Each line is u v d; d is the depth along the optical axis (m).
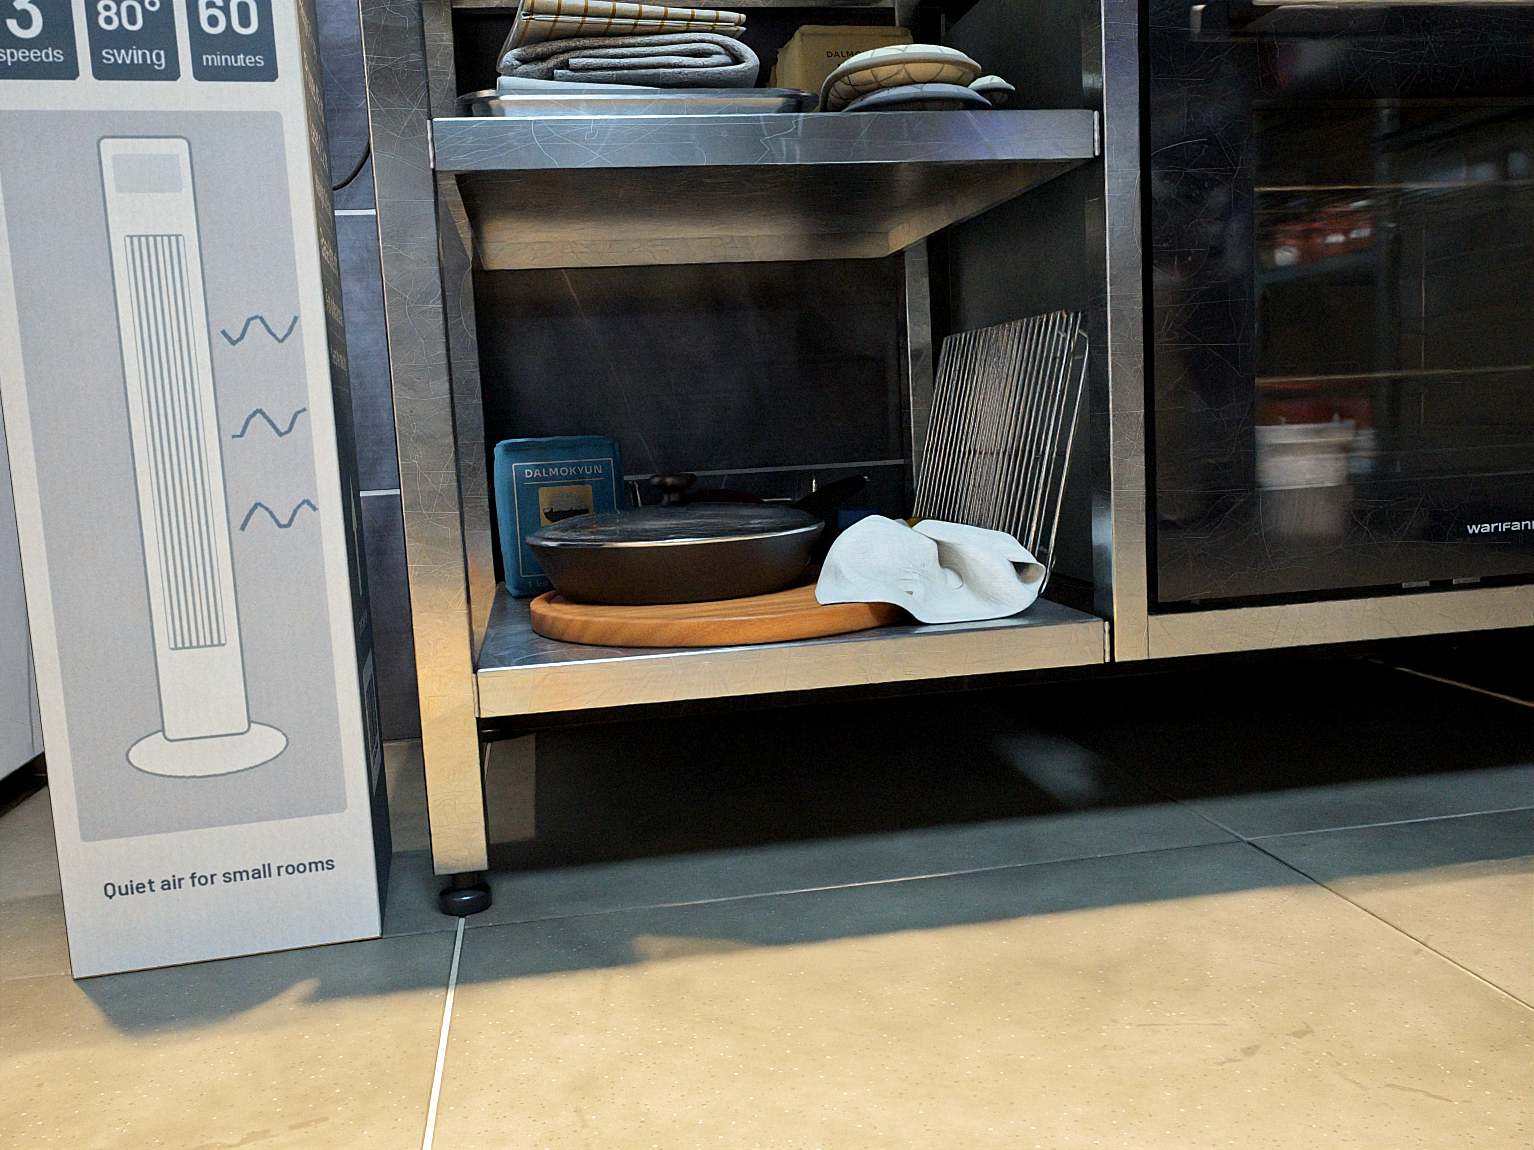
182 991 0.849
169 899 0.884
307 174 0.857
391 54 0.880
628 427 1.517
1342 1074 0.672
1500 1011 0.730
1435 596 1.065
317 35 1.016
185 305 0.848
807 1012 0.773
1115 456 1.001
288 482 0.874
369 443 1.470
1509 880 0.920
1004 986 0.794
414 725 1.513
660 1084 0.698
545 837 1.130
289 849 0.900
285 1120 0.681
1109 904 0.915
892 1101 0.669
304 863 0.903
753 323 1.529
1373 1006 0.744
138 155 0.832
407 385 0.906
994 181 1.182
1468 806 1.085
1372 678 1.579
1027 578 1.077
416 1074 0.723
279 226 0.856
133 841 0.875
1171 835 1.052
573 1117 0.669
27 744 1.331
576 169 0.915
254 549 0.874
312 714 0.894
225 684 0.878
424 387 0.908
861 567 1.076
